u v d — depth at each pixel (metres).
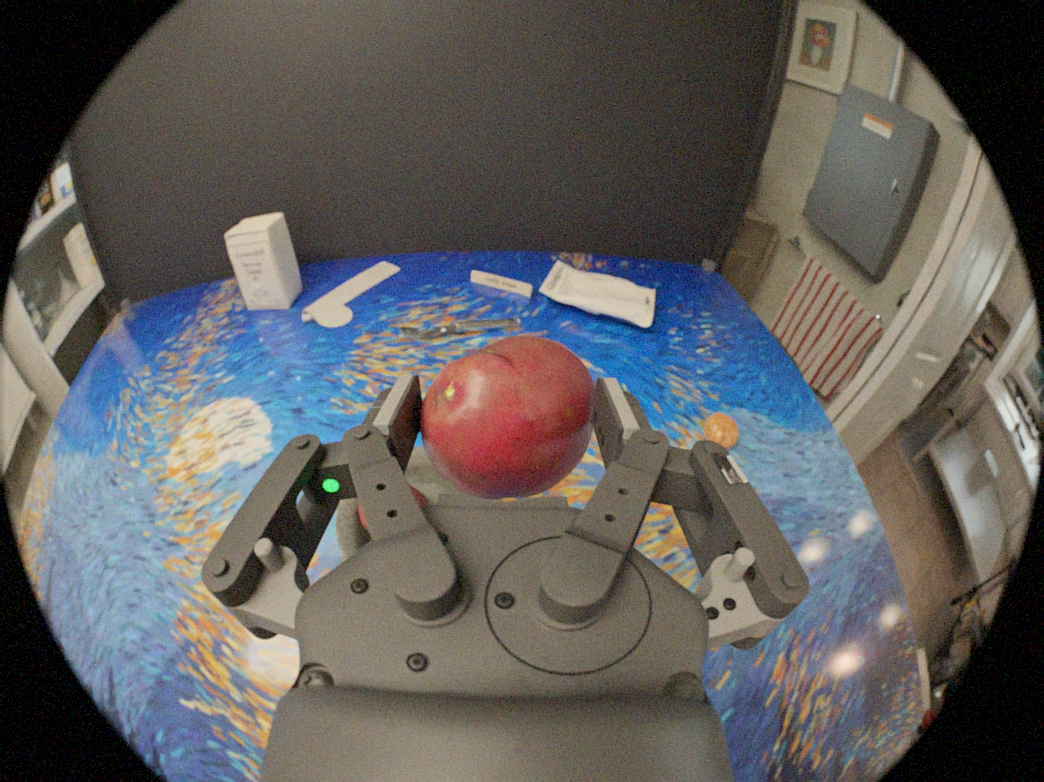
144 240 0.556
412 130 0.600
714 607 0.064
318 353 0.585
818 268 0.908
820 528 0.436
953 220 0.252
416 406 0.141
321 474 0.099
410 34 0.432
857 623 0.319
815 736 0.214
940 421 1.906
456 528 0.078
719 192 0.769
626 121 0.630
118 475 0.357
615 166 0.716
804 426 0.578
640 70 0.532
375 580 0.064
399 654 0.051
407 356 0.597
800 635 0.326
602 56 0.509
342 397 0.529
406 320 0.657
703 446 0.102
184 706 0.184
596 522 0.072
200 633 0.263
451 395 0.128
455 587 0.058
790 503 0.467
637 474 0.085
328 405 0.516
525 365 0.135
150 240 0.566
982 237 0.215
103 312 0.832
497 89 0.558
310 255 0.768
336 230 0.737
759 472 0.503
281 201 0.643
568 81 0.555
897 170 0.460
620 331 0.692
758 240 1.129
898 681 0.221
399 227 0.768
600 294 0.681
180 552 0.322
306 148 0.569
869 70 0.390
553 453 0.138
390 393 0.127
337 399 0.525
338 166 0.622
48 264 0.406
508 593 0.064
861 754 0.154
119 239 0.509
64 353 0.591
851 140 0.577
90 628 0.171
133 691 0.153
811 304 0.965
